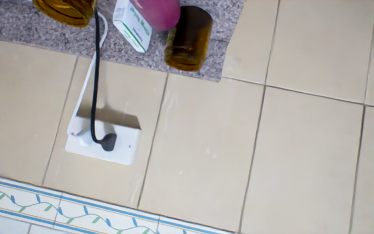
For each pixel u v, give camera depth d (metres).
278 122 0.424
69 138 0.404
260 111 0.430
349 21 0.444
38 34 0.443
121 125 0.405
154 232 0.405
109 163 0.425
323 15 0.448
